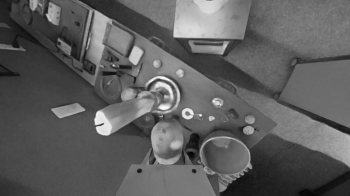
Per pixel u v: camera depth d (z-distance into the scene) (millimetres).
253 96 1126
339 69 545
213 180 615
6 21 825
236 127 476
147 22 1278
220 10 533
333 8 769
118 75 568
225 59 1123
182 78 498
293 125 1070
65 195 287
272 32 944
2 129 318
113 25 502
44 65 662
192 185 109
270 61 1004
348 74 496
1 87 414
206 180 116
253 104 1144
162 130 186
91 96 667
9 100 396
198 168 136
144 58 532
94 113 576
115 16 1387
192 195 98
